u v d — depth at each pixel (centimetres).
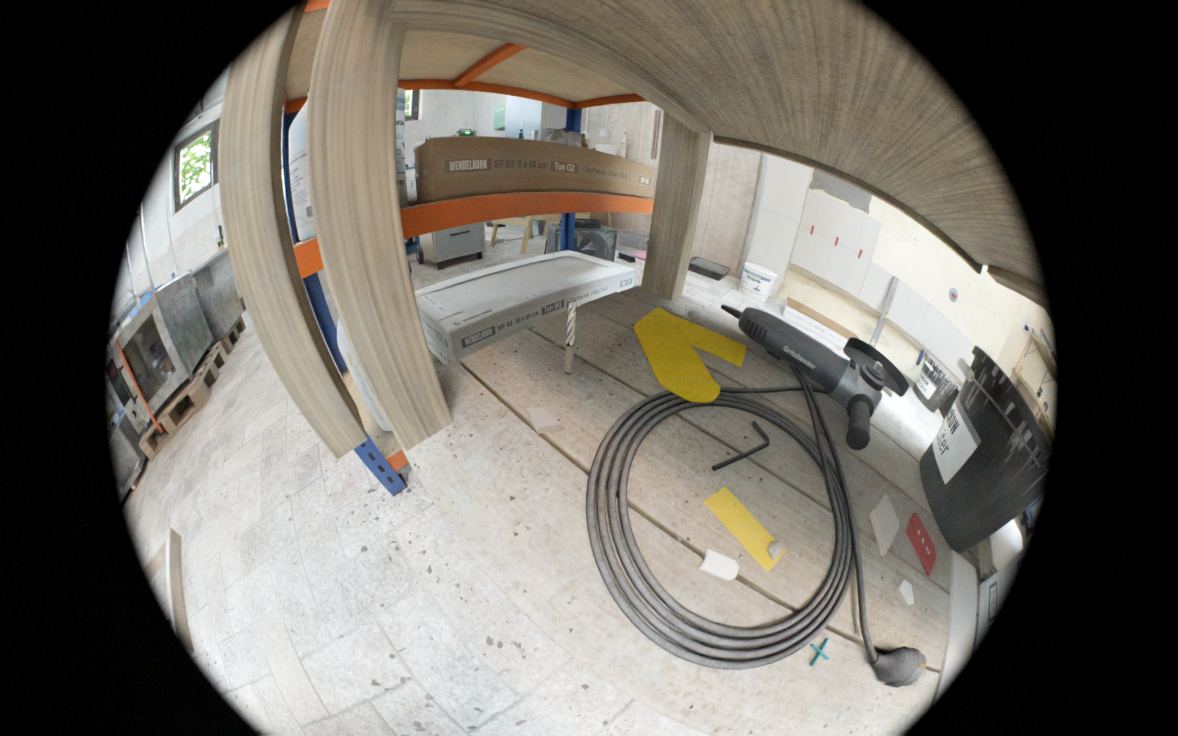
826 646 8.4
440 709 15.8
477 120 268.3
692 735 13.7
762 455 24.6
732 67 10.1
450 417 25.5
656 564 16.8
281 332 10.4
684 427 27.5
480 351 36.0
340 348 31.3
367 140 8.3
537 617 13.5
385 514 40.5
